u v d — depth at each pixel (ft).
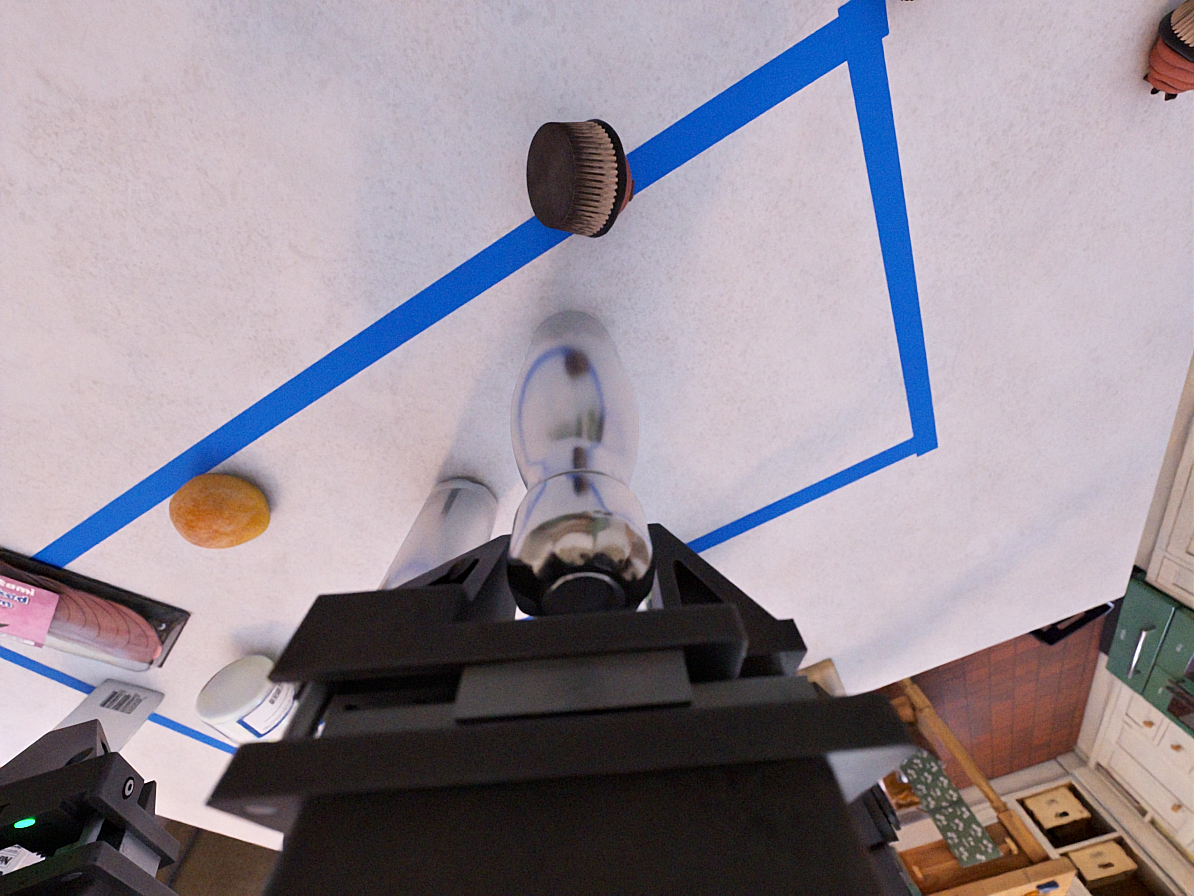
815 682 1.971
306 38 0.733
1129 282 1.128
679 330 1.077
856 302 1.083
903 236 1.008
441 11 0.733
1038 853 5.035
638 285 1.009
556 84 0.801
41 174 0.789
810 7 0.777
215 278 0.912
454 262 0.944
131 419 1.055
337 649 0.226
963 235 1.021
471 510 1.103
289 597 1.427
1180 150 0.966
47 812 0.452
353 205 0.869
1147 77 0.873
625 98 0.822
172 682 1.600
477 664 0.220
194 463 1.134
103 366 0.982
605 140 0.720
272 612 1.456
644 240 0.959
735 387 1.177
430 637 0.229
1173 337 1.234
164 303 0.927
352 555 1.357
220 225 0.863
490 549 0.370
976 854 5.166
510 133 0.833
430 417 1.134
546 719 0.207
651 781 0.178
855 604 1.766
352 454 1.168
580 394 0.503
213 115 0.773
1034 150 0.938
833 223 0.979
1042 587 1.844
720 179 0.910
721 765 0.175
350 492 1.232
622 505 0.341
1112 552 1.763
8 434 1.042
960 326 1.147
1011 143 0.926
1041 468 1.461
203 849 2.656
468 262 0.946
